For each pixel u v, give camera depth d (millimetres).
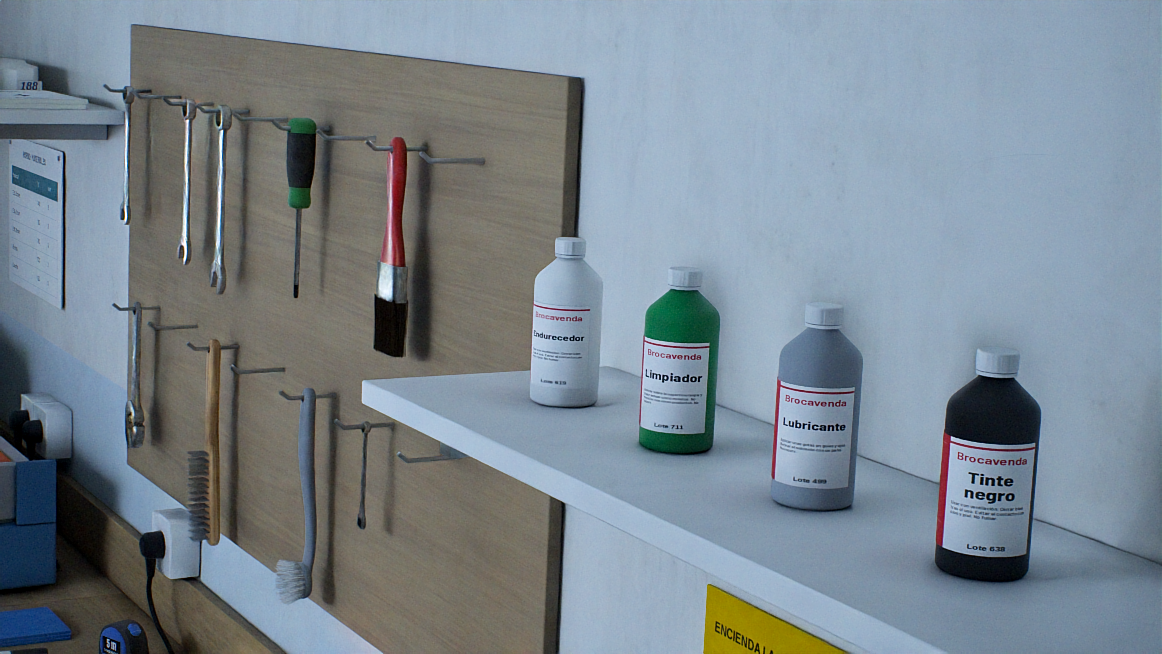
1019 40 1328
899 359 1450
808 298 1543
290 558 2460
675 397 1456
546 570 1891
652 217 1735
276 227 2455
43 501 3019
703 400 1463
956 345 1395
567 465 1417
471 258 1999
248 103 2521
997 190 1352
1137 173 1241
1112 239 1262
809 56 1529
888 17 1445
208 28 2691
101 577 3142
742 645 1631
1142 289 1241
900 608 1117
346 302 2277
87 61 3185
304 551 2332
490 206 1959
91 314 3224
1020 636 1077
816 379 1305
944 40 1393
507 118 1920
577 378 1606
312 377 2374
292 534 2451
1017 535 1172
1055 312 1309
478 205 1981
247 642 2599
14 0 3560
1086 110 1277
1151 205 1232
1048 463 1320
